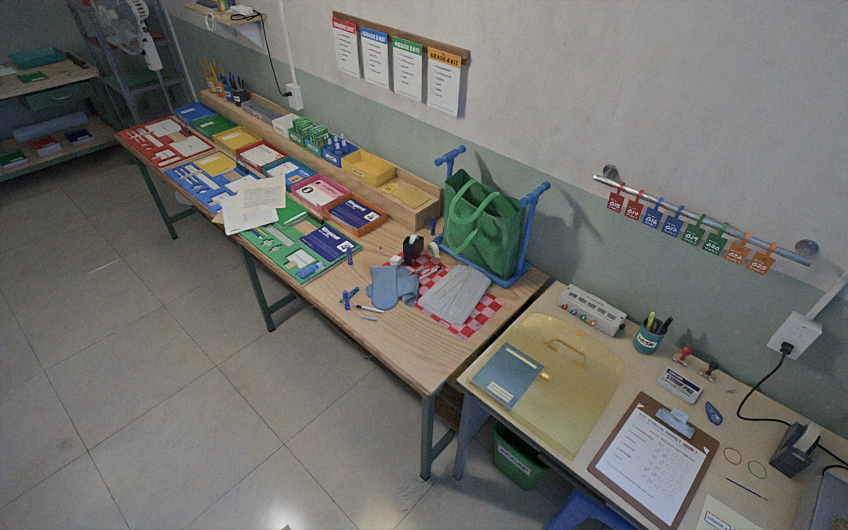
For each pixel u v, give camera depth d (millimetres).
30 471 1874
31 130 3454
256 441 1987
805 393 1292
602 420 1276
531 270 1735
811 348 1219
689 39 1061
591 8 1174
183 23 2850
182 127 2485
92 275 2739
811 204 1058
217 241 2999
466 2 1413
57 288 2653
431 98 1677
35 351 2320
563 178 1490
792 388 1310
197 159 2273
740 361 1381
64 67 3270
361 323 1524
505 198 1557
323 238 1829
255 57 2454
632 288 1519
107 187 3452
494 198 1610
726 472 1174
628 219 1402
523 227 1585
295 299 2623
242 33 2233
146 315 2514
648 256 1418
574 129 1376
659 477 1158
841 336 1154
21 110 3529
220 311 2544
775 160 1064
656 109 1188
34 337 2386
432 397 1448
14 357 2290
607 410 1300
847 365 1178
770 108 1021
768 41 966
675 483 1147
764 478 1164
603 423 1269
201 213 2946
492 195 1523
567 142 1414
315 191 2081
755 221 1158
